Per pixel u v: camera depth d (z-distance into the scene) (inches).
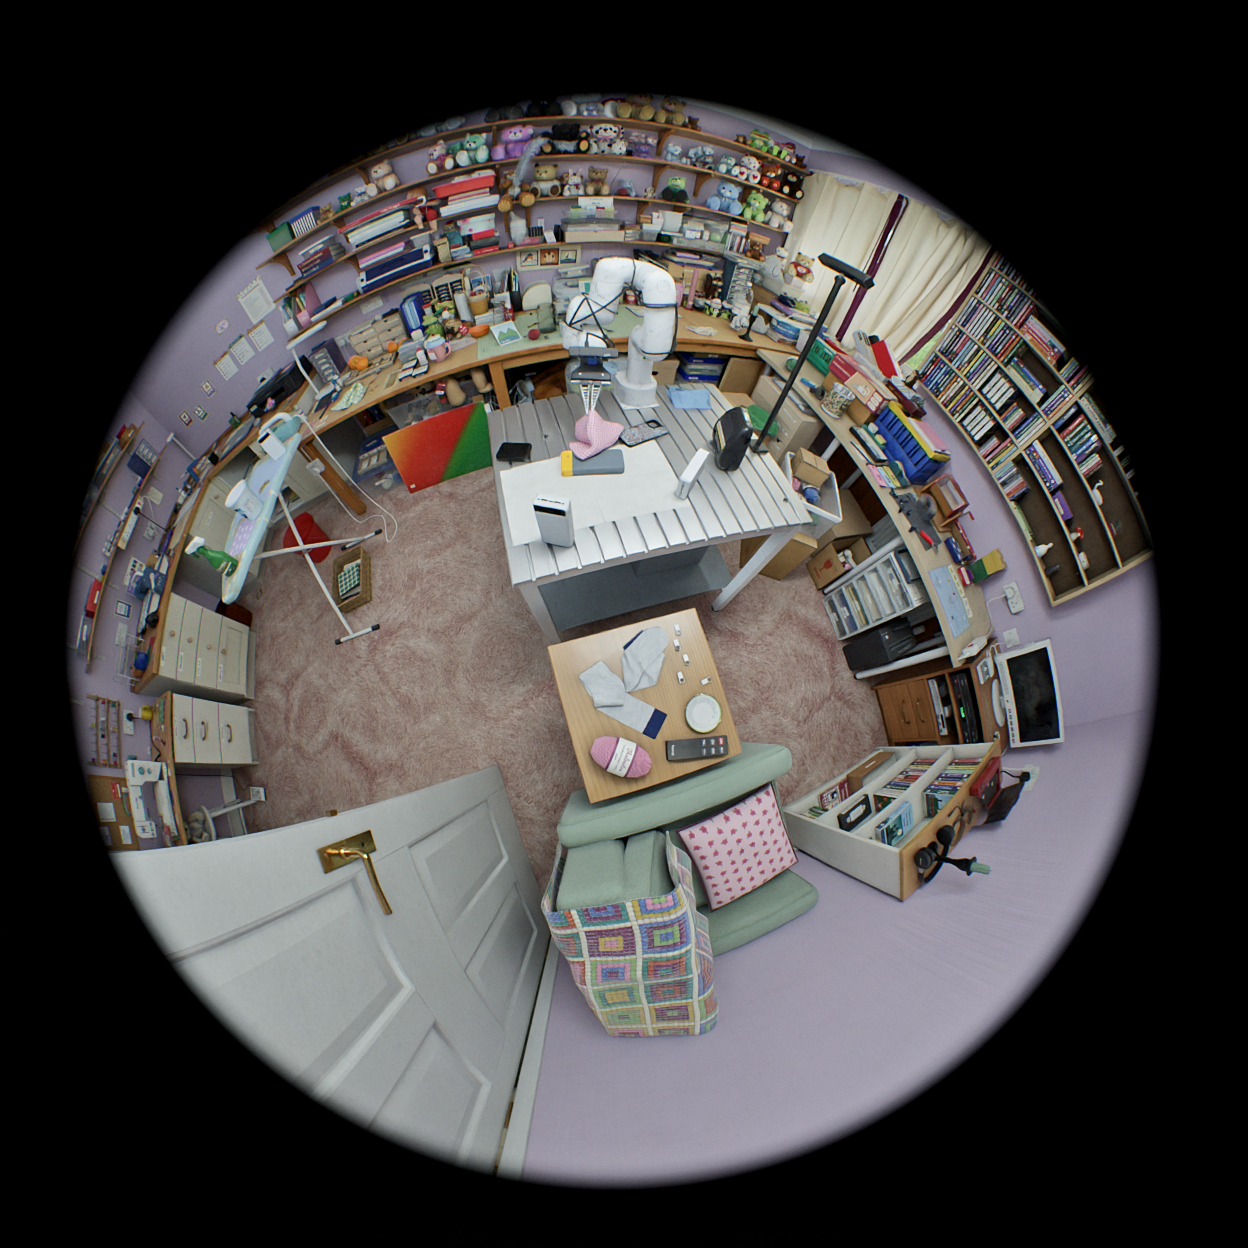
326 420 37.87
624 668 32.82
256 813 42.10
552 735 54.30
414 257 24.50
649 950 15.89
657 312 19.36
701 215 29.52
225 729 37.22
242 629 48.11
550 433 32.31
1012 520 24.99
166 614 22.29
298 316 21.36
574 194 20.88
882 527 57.17
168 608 22.90
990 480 26.93
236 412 32.28
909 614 55.72
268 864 7.20
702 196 23.40
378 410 58.41
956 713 35.72
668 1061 11.83
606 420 33.27
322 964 6.36
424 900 18.51
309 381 35.85
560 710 55.50
